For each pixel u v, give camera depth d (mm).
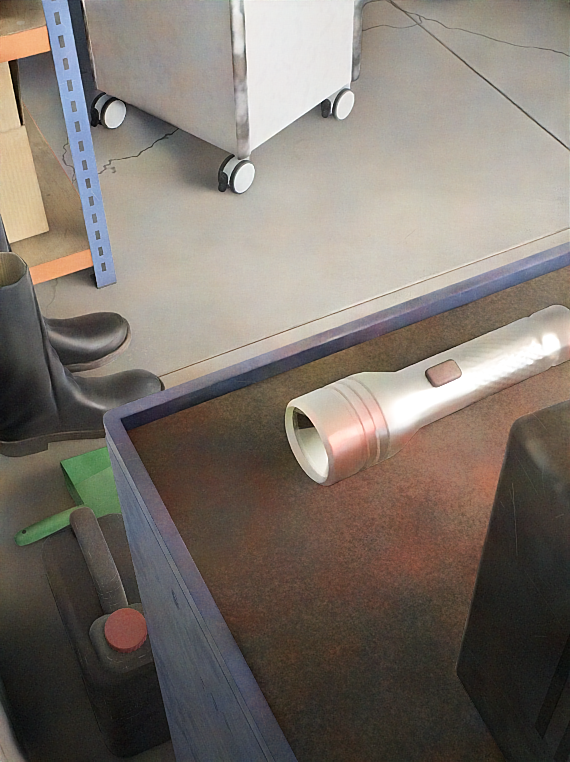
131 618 1194
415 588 460
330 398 478
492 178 2171
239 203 2123
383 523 483
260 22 1920
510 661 358
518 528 320
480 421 525
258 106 2039
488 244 2025
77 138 1709
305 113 2345
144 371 1734
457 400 506
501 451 512
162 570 506
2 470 1658
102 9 2082
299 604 455
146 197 2140
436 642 441
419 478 501
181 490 498
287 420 499
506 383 521
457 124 2308
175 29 1974
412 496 494
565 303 584
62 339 1758
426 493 495
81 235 1902
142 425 527
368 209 2105
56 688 1403
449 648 440
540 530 306
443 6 2675
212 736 553
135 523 539
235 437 520
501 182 2161
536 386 541
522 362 520
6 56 1560
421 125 2307
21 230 1880
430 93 2396
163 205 2122
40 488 1633
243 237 2049
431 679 430
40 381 1579
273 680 431
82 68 2489
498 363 514
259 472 505
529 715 356
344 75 2235
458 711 420
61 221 1930
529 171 2186
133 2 2007
